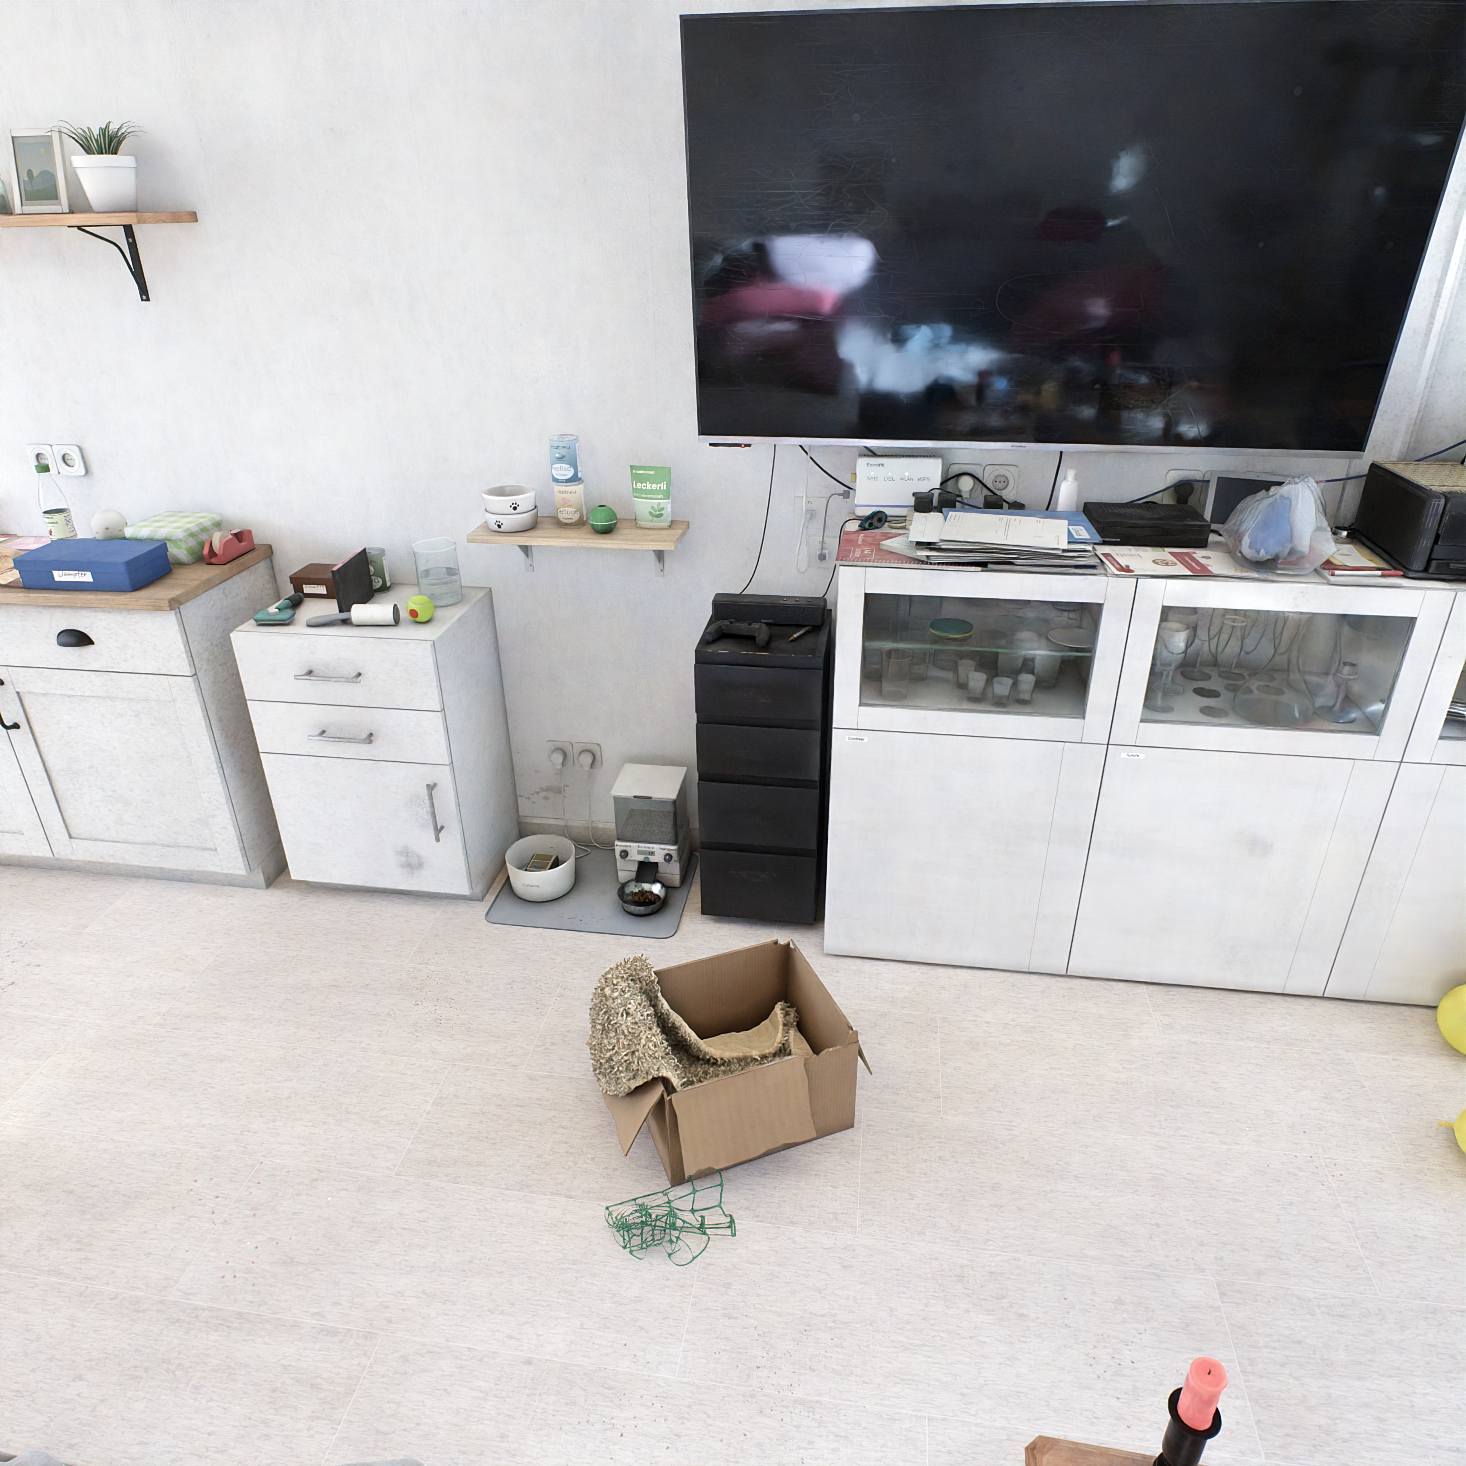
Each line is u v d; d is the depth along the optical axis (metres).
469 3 2.126
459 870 2.686
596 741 2.910
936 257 2.070
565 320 2.393
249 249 2.425
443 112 2.228
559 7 2.106
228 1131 2.110
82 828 2.796
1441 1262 1.817
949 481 2.421
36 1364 1.675
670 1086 1.944
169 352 2.571
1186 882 2.331
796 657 2.326
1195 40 1.810
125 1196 1.969
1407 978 2.360
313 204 2.357
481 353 2.458
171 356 2.576
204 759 2.610
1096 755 2.220
